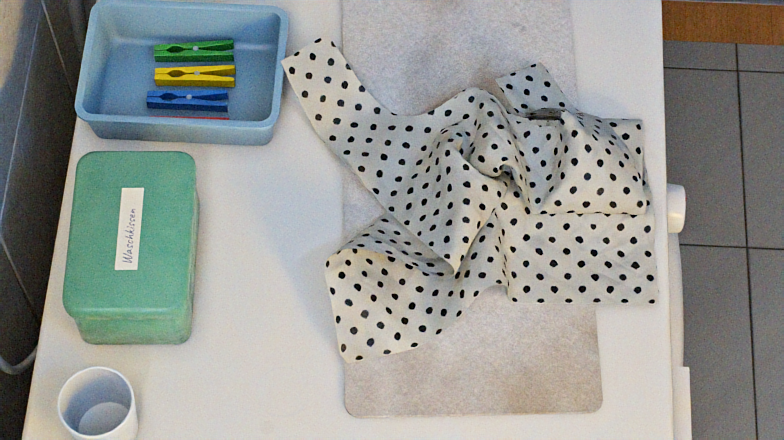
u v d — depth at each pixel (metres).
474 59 1.514
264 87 1.500
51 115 1.656
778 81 2.522
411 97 1.494
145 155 1.382
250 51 1.519
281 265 1.418
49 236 1.671
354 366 1.369
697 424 2.257
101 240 1.344
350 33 1.527
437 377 1.364
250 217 1.440
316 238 1.430
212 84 1.495
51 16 1.638
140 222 1.351
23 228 1.565
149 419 1.351
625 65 1.516
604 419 1.352
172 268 1.332
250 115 1.486
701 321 2.331
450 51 1.518
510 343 1.379
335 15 1.542
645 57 1.521
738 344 2.314
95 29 1.474
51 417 1.351
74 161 1.466
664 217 1.442
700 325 2.328
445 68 1.509
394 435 1.345
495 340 1.380
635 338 1.387
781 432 2.253
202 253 1.423
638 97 1.500
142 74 1.506
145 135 1.459
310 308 1.399
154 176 1.372
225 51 1.518
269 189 1.453
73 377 1.303
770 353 2.308
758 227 2.402
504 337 1.382
